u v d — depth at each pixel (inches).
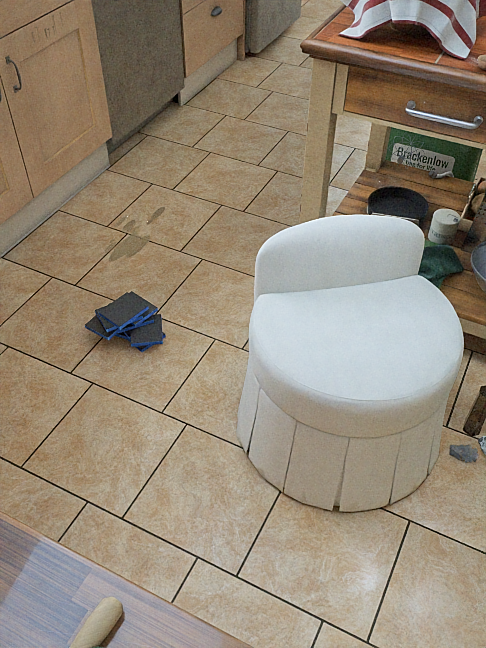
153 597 23.86
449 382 57.25
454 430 72.34
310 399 55.66
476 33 61.40
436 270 76.10
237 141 115.46
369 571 60.99
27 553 25.01
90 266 91.42
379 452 59.32
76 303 86.14
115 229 97.51
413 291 62.66
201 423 72.71
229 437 71.42
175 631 23.03
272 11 136.86
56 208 100.28
